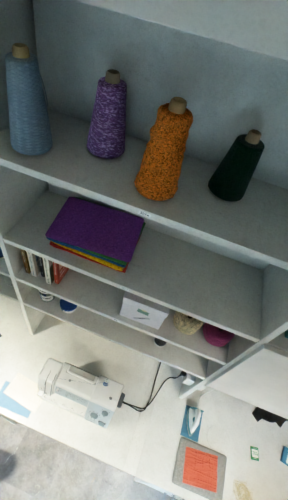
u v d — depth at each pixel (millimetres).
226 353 1086
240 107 683
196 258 1033
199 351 1074
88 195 671
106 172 709
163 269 978
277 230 674
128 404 1448
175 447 1405
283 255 624
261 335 871
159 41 641
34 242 964
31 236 978
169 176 617
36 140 669
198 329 1091
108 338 1279
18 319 1685
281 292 848
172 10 368
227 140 751
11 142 689
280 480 1385
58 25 686
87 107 818
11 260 1069
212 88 674
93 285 1181
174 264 1000
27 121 630
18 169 687
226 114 705
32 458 1862
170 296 915
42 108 633
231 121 713
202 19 364
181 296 922
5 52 663
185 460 1367
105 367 1593
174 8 366
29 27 706
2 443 1886
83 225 949
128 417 1456
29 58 562
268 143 721
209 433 1467
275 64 600
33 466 1837
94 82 759
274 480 1381
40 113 634
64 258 943
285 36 349
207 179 759
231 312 913
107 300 1148
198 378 1334
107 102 632
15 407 1403
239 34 363
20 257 1132
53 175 671
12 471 1805
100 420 1316
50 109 863
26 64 554
